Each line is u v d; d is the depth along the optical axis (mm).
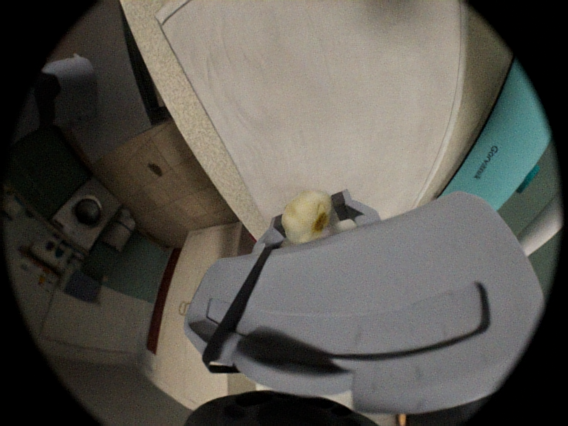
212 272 101
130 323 929
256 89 54
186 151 845
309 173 99
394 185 108
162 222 1512
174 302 908
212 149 81
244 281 73
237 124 69
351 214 84
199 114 62
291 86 54
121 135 159
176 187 1094
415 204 131
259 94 57
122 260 1236
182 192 1150
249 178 101
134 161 790
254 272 70
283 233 118
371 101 56
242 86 52
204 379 424
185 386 354
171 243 2001
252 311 57
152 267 1791
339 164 93
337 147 83
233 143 79
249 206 127
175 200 1222
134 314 1075
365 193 116
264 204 124
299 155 88
